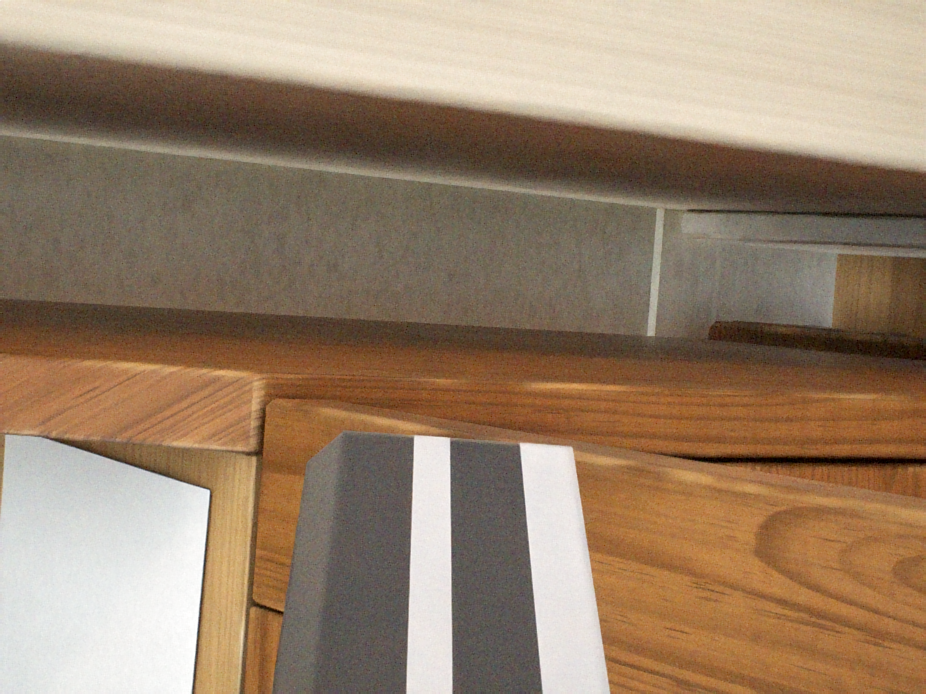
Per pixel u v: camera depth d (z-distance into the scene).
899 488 0.625
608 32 0.673
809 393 0.598
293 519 0.467
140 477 0.522
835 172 0.804
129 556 0.525
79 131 0.909
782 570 0.345
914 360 1.108
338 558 0.098
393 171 1.053
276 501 0.473
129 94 0.679
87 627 0.542
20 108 0.788
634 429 0.555
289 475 0.469
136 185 1.040
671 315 1.261
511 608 0.095
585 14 0.666
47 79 0.644
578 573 0.099
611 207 1.238
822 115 0.738
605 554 0.381
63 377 0.483
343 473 0.108
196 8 0.578
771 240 1.186
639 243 1.255
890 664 0.325
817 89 0.736
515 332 1.064
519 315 1.201
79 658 0.545
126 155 1.035
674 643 0.365
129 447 0.531
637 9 0.680
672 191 1.044
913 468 0.629
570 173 0.950
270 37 0.593
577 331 1.229
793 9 0.725
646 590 0.371
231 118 0.756
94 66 0.587
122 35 0.564
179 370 0.481
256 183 1.083
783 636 0.344
